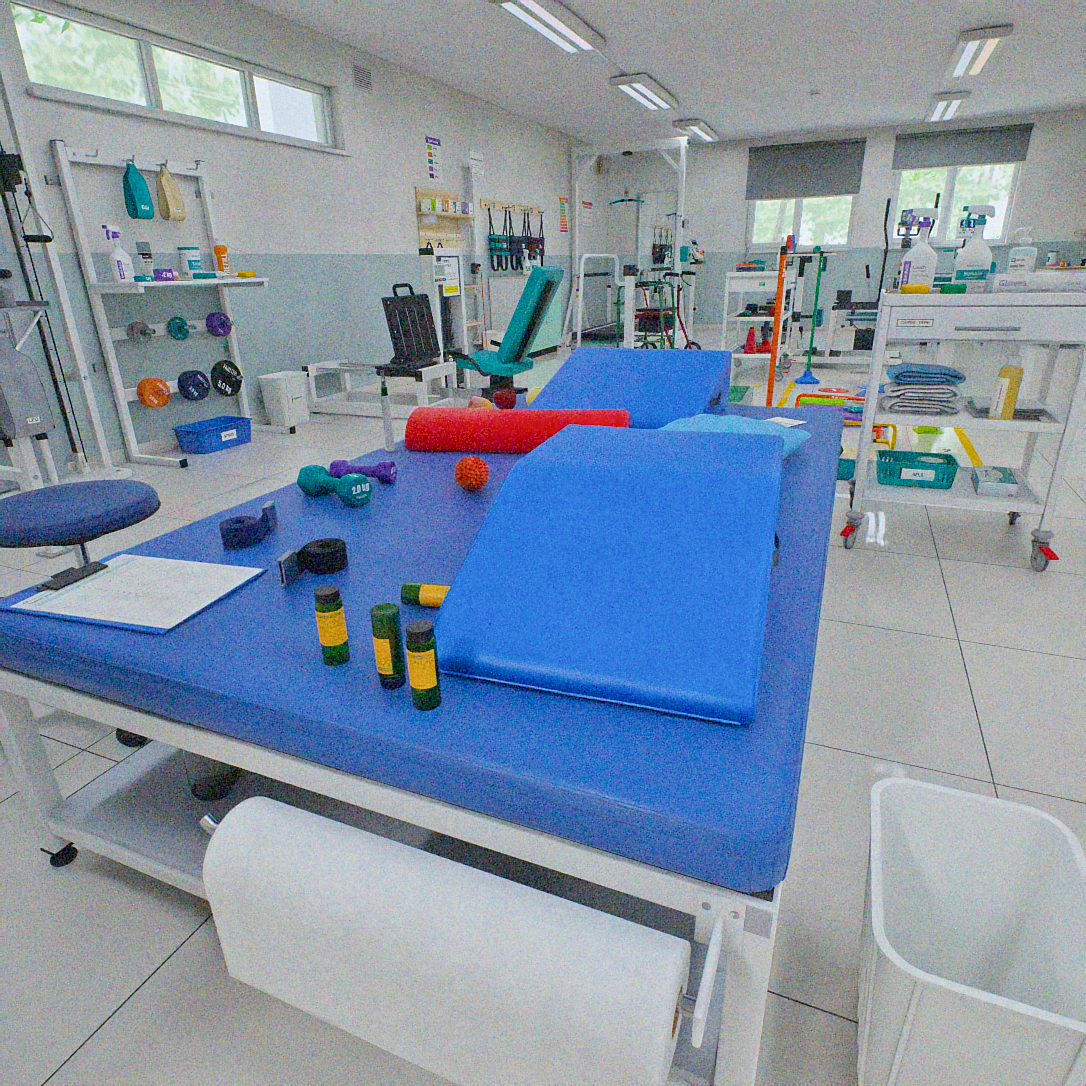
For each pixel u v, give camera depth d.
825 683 1.697
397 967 0.655
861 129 8.912
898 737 1.500
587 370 2.350
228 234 4.318
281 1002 0.989
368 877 0.684
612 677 0.780
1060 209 8.418
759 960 0.660
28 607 1.045
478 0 4.294
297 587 1.104
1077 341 2.041
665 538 0.921
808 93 6.944
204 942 1.081
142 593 1.082
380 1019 0.700
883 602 2.087
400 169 5.800
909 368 2.353
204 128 4.047
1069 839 0.808
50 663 0.978
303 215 4.870
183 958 1.056
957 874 0.908
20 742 1.128
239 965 0.780
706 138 8.909
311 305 5.051
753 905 0.640
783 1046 0.917
